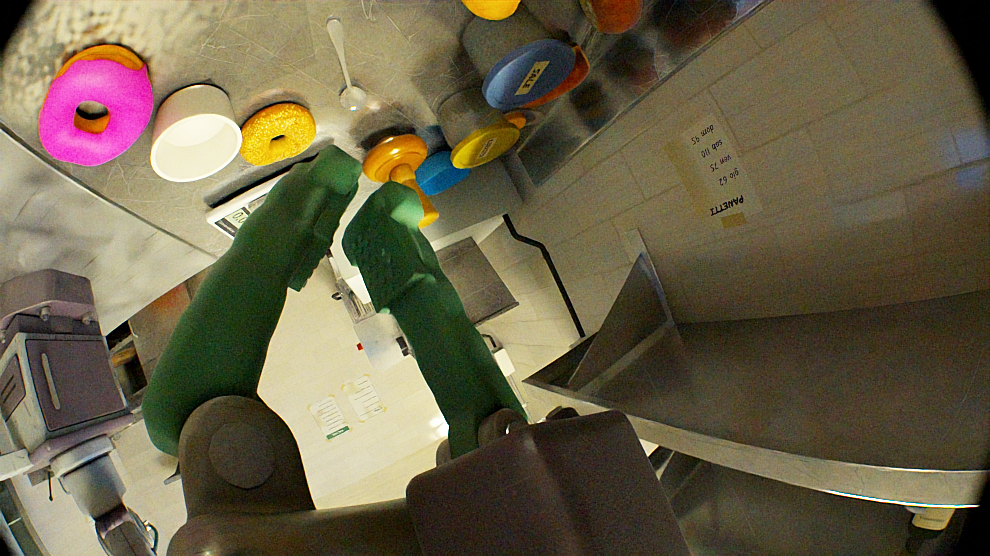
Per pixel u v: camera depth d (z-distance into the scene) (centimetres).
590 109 47.7
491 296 86.0
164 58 10.9
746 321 39.0
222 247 42.4
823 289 26.3
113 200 17.3
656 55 32.1
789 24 15.3
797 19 14.0
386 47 24.4
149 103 11.5
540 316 105.2
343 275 62.6
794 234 28.2
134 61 8.3
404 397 221.2
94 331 23.9
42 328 12.7
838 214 21.3
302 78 22.7
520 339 130.0
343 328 213.7
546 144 62.2
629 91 39.3
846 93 13.9
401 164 41.8
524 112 47.9
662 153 42.1
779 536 27.4
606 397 43.4
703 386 32.3
